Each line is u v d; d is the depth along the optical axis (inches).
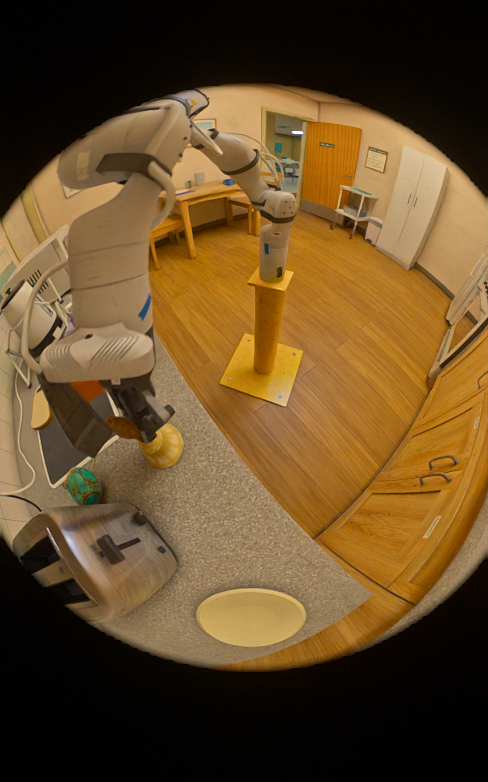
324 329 56.38
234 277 67.95
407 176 38.49
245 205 74.10
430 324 60.63
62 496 9.91
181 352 52.61
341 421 43.74
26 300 10.89
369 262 78.98
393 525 16.03
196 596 7.51
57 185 21.97
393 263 82.33
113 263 3.89
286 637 4.86
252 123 41.68
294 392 47.24
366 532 19.23
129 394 7.27
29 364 3.69
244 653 3.87
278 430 43.11
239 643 4.56
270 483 37.82
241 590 7.61
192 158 51.90
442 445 20.19
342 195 83.58
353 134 38.49
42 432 12.29
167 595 7.25
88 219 2.74
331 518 33.58
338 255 79.34
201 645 4.27
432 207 41.42
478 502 6.63
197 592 7.72
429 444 24.24
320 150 62.52
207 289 64.85
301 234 89.30
